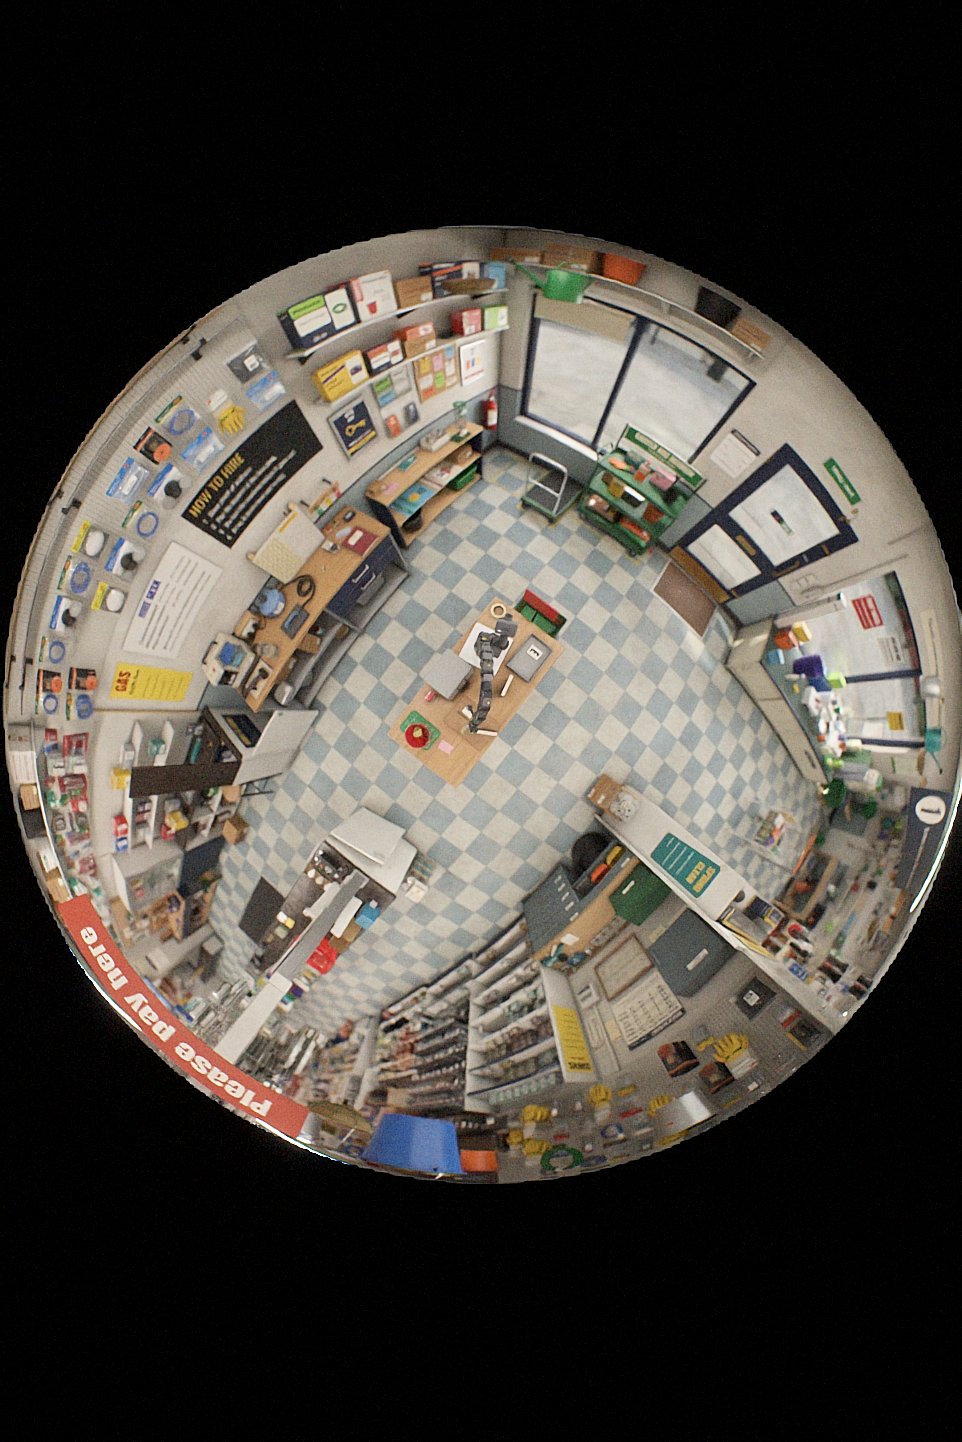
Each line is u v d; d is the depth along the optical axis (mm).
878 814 1482
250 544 1406
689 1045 508
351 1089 1041
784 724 2421
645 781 2705
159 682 1242
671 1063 405
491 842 2689
